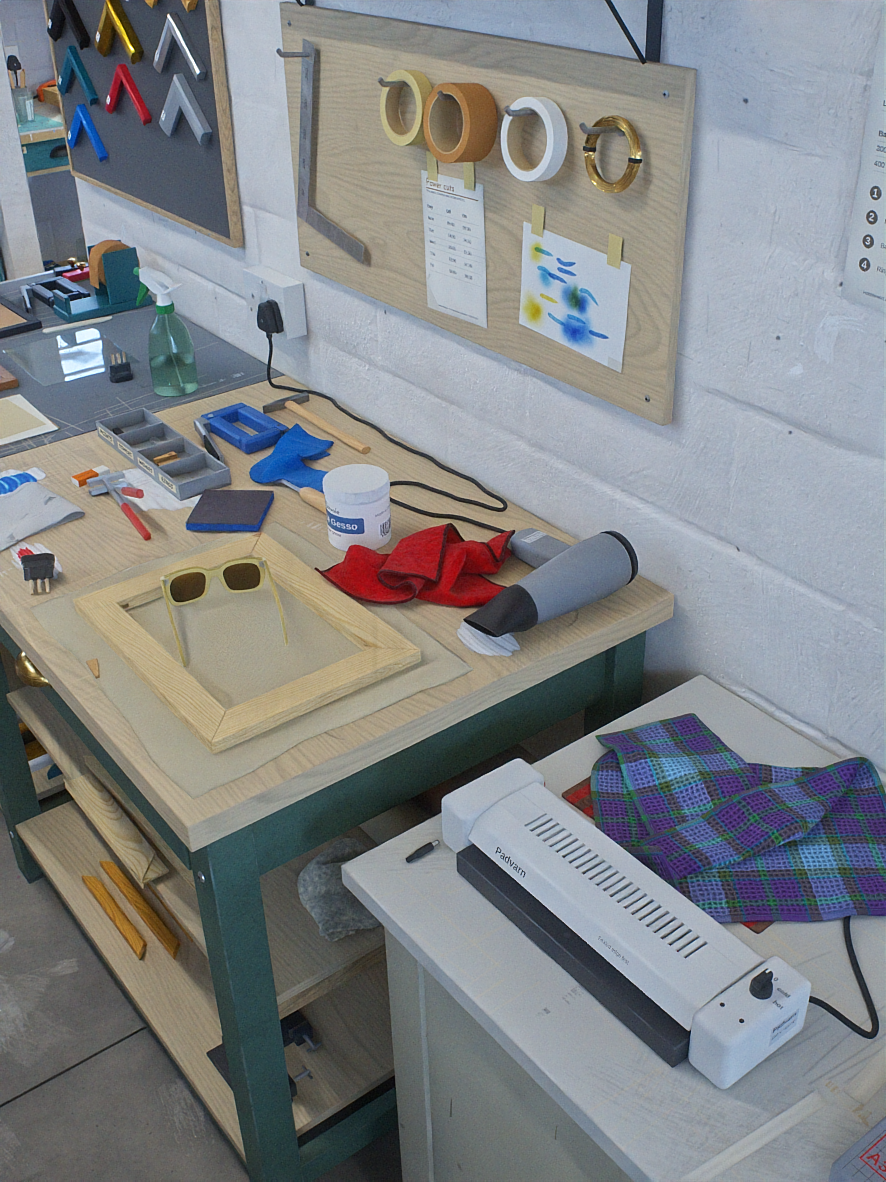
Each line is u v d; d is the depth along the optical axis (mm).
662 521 1729
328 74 1974
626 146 1518
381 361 2179
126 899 2272
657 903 1281
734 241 1463
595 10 1511
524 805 1412
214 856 1441
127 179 2724
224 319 2617
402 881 1419
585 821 1388
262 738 1482
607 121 1510
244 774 1427
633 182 1530
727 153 1428
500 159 1713
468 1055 1465
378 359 2189
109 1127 2052
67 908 2341
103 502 2004
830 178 1330
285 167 2215
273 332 2311
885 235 1291
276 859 1536
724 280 1493
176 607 1732
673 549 1727
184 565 1792
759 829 1447
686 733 1619
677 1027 1199
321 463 2108
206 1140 2029
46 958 2364
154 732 1495
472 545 1760
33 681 1765
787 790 1512
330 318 2265
